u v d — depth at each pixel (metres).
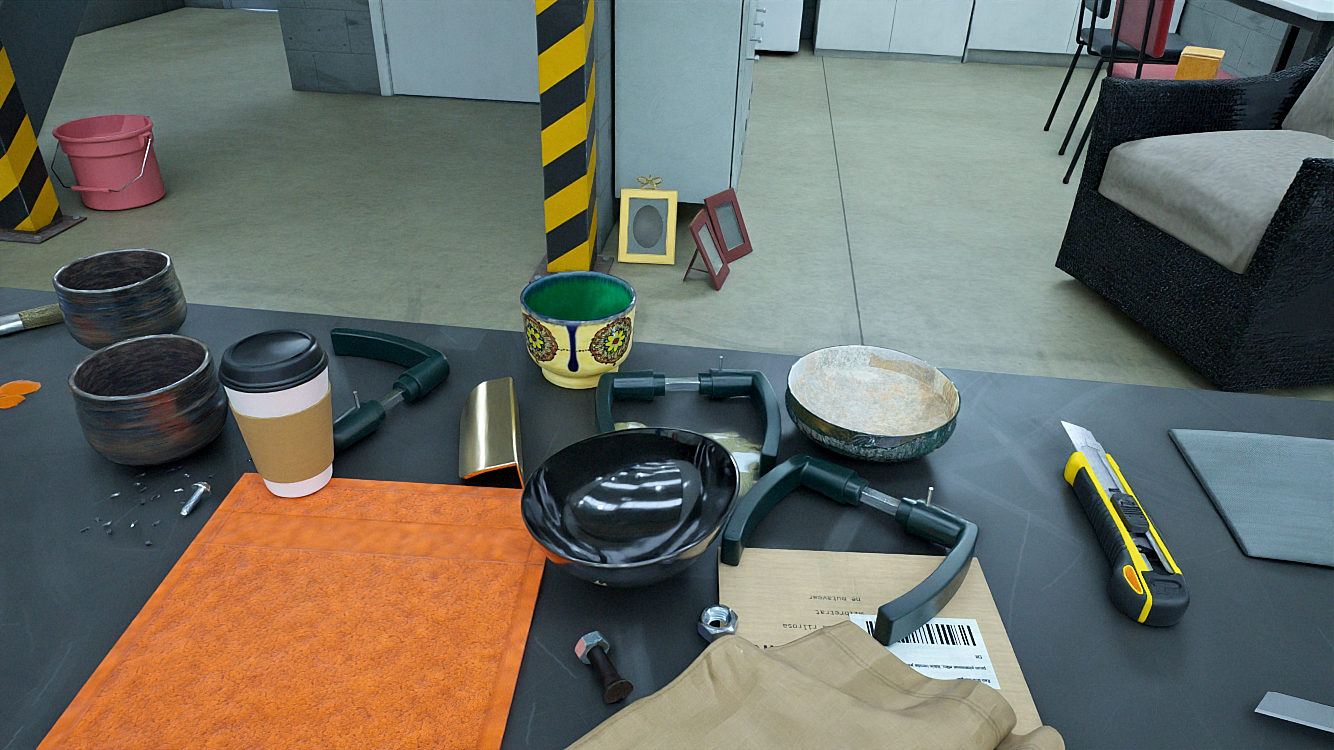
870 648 0.496
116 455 0.601
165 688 0.466
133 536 0.569
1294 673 0.498
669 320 2.435
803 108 4.409
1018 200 3.338
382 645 0.494
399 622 0.509
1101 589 0.551
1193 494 0.635
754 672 0.458
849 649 0.496
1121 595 0.529
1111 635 0.519
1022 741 0.433
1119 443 0.688
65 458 0.637
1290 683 0.492
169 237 2.834
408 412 0.699
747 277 2.688
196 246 2.779
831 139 3.961
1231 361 2.061
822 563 0.559
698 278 2.673
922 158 3.755
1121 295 2.418
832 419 0.695
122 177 2.966
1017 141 4.010
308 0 4.215
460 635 0.502
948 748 0.420
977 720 0.436
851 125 4.166
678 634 0.511
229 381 0.543
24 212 2.761
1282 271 1.938
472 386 0.734
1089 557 0.576
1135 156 2.353
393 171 3.437
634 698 0.472
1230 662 0.504
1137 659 0.504
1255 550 0.579
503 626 0.508
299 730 0.446
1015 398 0.740
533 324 0.701
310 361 0.556
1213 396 0.751
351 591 0.528
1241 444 0.677
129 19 5.851
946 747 0.420
